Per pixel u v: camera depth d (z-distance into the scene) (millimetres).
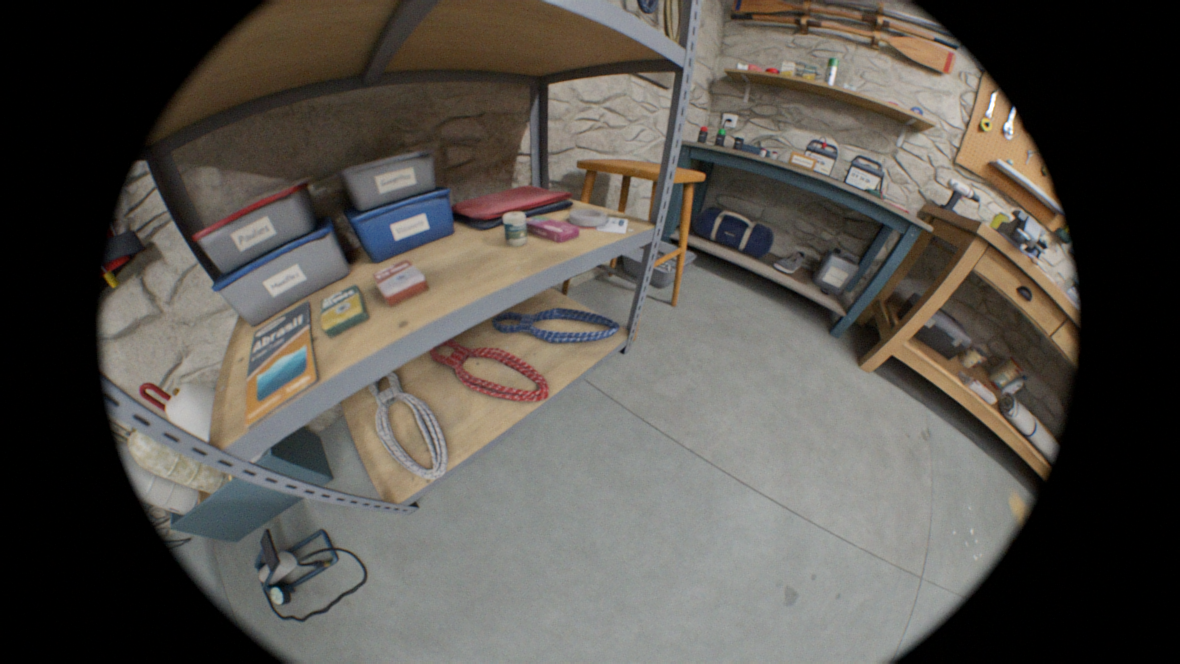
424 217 405
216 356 248
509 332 829
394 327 264
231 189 172
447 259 394
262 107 129
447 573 348
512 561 399
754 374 858
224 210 178
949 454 435
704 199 1562
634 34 187
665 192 487
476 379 659
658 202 538
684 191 743
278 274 244
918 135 437
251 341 216
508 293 347
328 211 362
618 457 628
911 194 640
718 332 1030
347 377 217
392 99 307
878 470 497
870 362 823
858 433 625
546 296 1003
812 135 855
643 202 1235
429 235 437
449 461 498
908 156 544
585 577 380
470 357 747
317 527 334
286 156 228
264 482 143
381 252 378
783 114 880
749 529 449
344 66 165
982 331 534
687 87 318
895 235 819
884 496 419
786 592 288
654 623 283
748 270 1517
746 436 667
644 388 807
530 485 555
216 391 141
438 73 322
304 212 242
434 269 368
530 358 760
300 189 219
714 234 1361
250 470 126
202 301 197
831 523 409
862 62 385
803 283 1141
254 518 236
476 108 448
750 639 206
